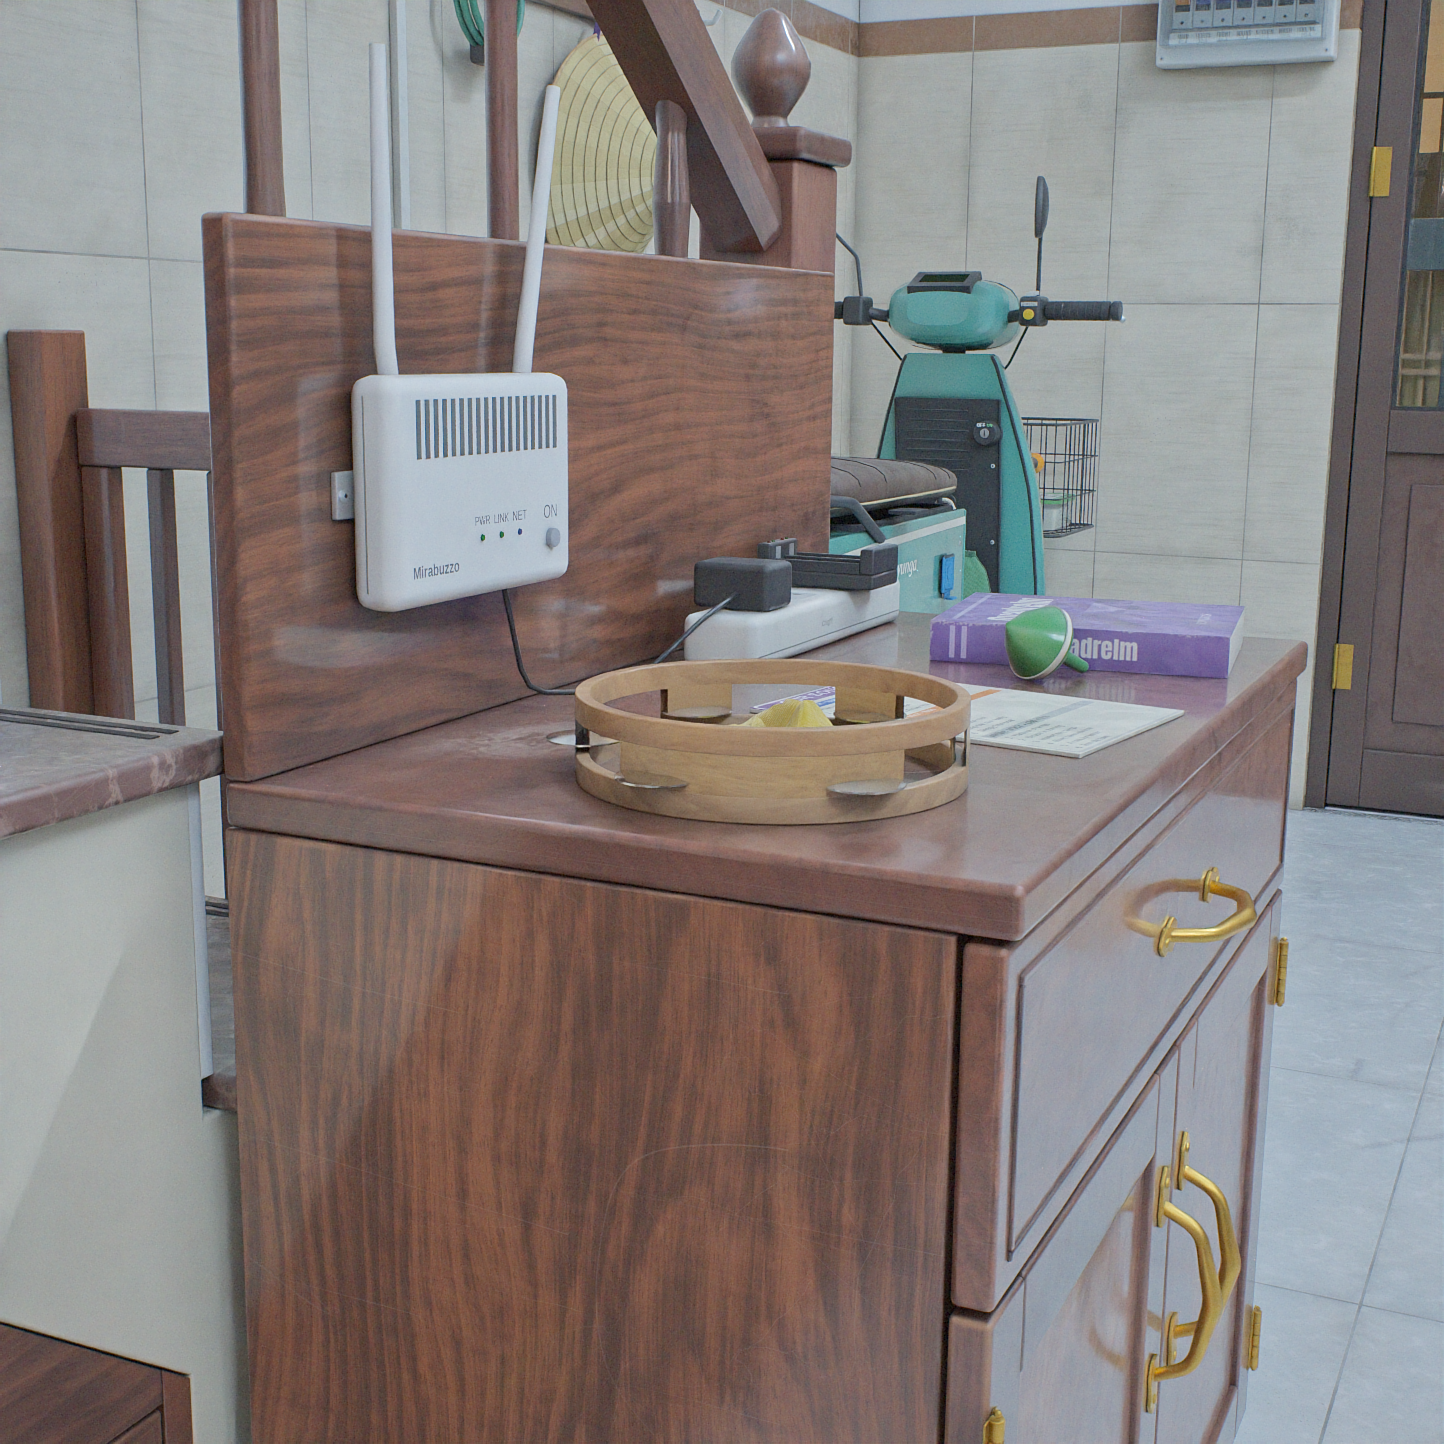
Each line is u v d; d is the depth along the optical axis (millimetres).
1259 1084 1437
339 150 2417
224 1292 997
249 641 907
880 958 788
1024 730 1052
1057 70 3765
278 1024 937
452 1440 936
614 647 1240
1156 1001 1048
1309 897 3210
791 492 1480
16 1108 850
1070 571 3932
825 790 850
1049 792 919
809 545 1523
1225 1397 1467
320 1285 955
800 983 806
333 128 2402
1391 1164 2160
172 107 2140
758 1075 823
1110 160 3752
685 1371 868
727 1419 862
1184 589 3837
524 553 1066
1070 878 822
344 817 896
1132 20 3687
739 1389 857
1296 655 1361
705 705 1025
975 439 3404
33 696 2022
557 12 2858
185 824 934
